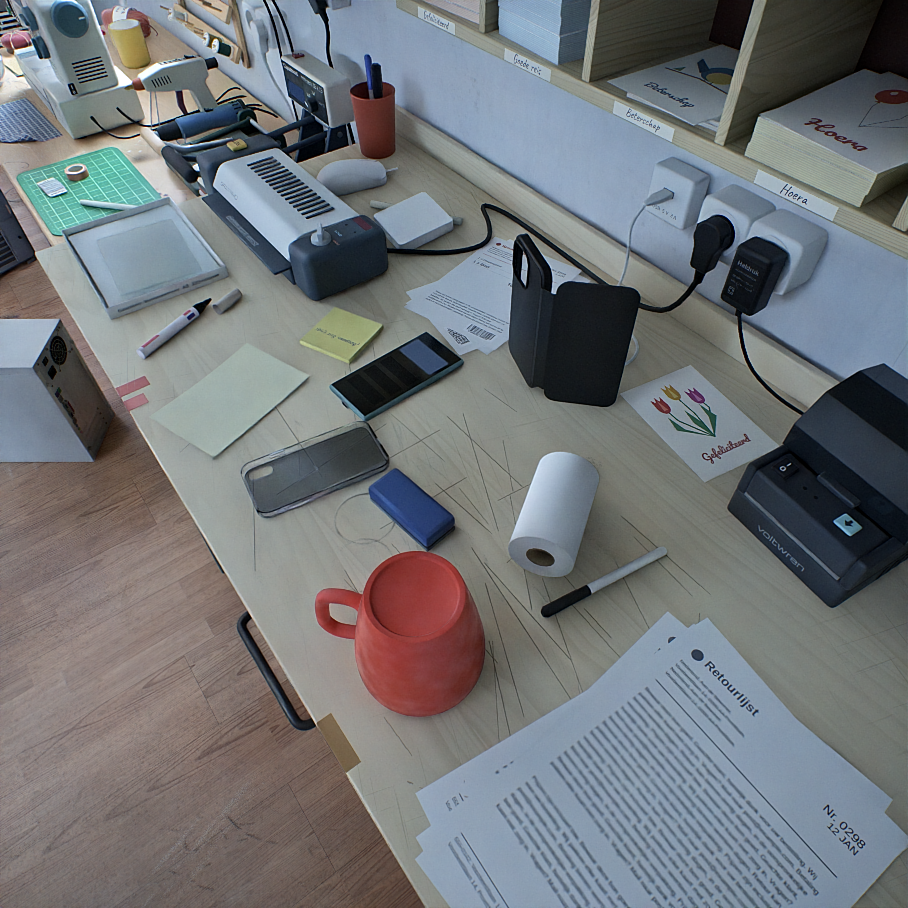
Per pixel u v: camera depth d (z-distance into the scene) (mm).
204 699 1483
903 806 516
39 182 1432
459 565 654
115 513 1802
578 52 658
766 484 620
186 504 705
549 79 660
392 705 548
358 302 915
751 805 516
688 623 613
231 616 1608
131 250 982
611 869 490
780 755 539
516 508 696
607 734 551
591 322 697
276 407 792
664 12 629
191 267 954
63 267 974
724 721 556
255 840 1308
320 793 1360
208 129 1539
